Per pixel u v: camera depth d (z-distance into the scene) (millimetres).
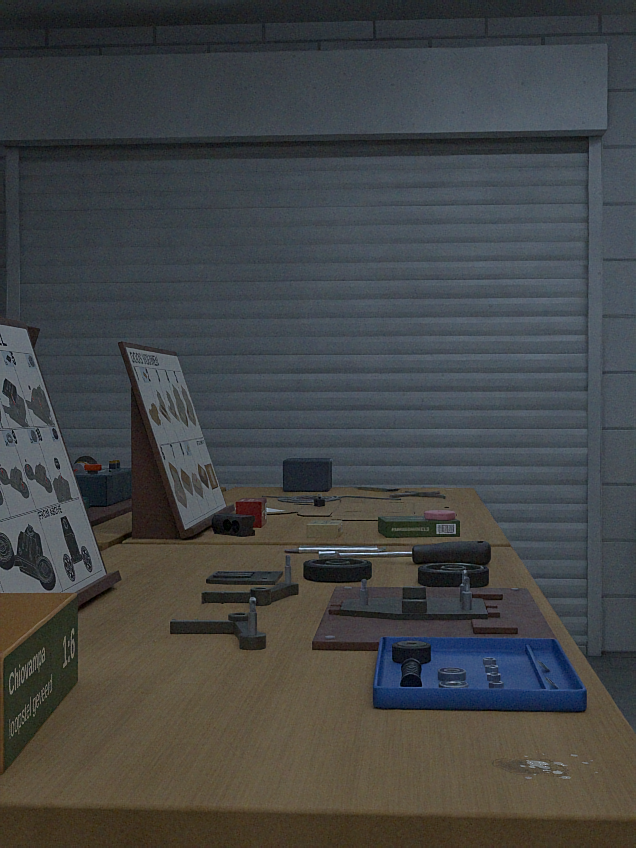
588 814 655
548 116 4777
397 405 4999
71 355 5109
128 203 5089
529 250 4962
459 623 1169
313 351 5030
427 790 695
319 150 5030
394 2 4790
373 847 662
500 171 4975
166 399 2126
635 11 4906
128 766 742
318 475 2949
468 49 4794
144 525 1962
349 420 5014
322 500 2486
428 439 4983
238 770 733
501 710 871
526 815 656
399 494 2739
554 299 4955
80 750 776
